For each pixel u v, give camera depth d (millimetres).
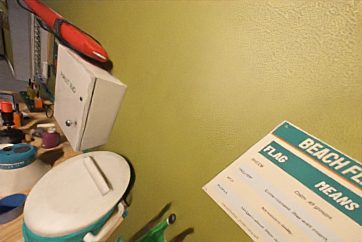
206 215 342
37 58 1013
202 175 333
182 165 366
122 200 532
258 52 233
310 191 216
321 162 204
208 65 287
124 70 456
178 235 412
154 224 476
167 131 381
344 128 188
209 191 324
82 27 585
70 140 475
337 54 183
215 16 266
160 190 432
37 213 208
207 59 287
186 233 392
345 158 189
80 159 332
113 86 403
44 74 906
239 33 246
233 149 281
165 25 336
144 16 372
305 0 193
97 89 363
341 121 189
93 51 362
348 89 181
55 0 716
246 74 248
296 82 210
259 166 254
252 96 248
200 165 333
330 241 210
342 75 183
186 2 296
